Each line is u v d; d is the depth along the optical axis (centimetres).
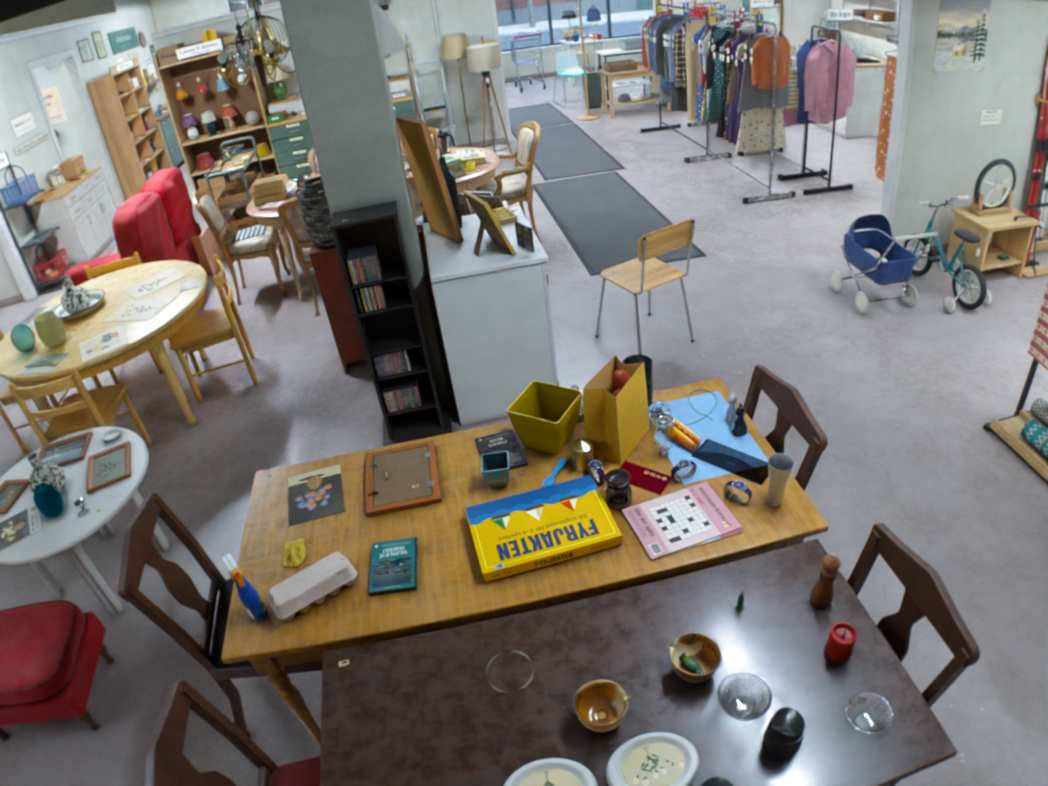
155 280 407.9
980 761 184.5
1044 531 256.3
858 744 131.8
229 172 580.0
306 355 451.1
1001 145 434.9
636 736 141.7
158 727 131.3
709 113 635.2
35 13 856.2
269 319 504.3
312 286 488.1
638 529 191.1
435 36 759.5
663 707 146.8
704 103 642.6
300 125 727.8
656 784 131.1
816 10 796.4
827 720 137.8
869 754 129.4
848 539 271.8
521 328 341.4
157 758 125.0
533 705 151.1
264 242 506.2
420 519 204.9
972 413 326.5
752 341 405.8
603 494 205.5
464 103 784.7
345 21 262.9
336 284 391.7
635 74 881.8
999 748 186.4
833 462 311.3
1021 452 291.2
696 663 151.9
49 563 305.6
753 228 547.5
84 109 785.8
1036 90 414.0
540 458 222.6
